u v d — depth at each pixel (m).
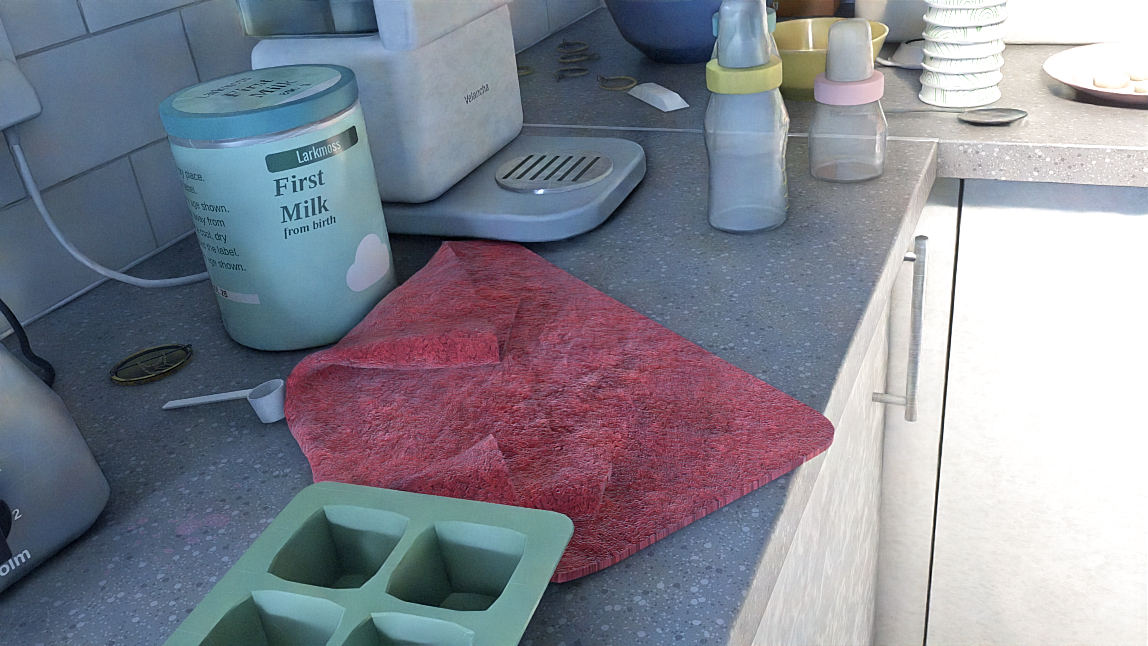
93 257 0.838
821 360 0.617
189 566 0.507
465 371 0.635
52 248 0.802
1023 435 1.088
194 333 0.743
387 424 0.590
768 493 0.510
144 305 0.797
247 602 0.424
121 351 0.730
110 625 0.475
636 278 0.747
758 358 0.627
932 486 1.169
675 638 0.431
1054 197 0.960
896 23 1.251
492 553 0.452
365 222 0.691
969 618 1.232
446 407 0.599
